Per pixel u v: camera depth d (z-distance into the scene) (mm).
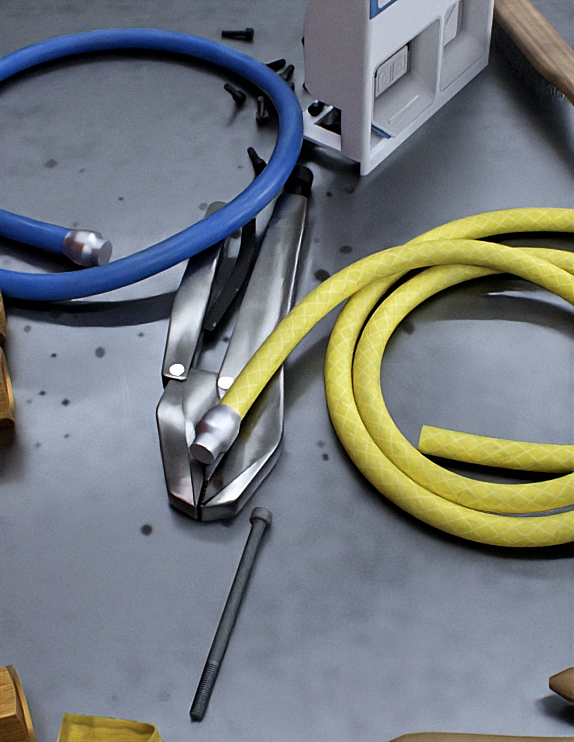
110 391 599
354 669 491
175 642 501
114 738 468
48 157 732
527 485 530
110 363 612
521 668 488
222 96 772
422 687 484
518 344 616
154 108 764
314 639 501
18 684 473
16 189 711
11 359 615
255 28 830
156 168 721
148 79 788
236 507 540
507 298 639
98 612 511
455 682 485
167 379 588
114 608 513
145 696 483
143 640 502
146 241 675
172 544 536
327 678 488
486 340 618
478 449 553
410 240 672
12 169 725
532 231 673
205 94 774
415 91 733
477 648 496
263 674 490
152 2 860
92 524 544
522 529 519
